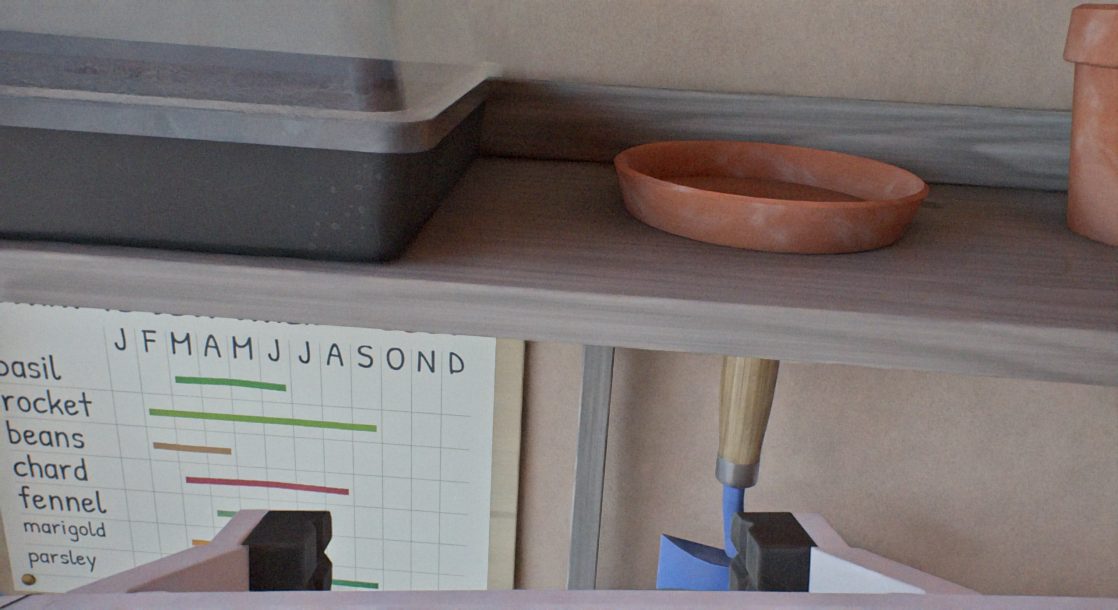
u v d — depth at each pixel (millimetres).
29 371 598
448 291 289
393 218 292
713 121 490
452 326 293
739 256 338
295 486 619
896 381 574
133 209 291
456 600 94
